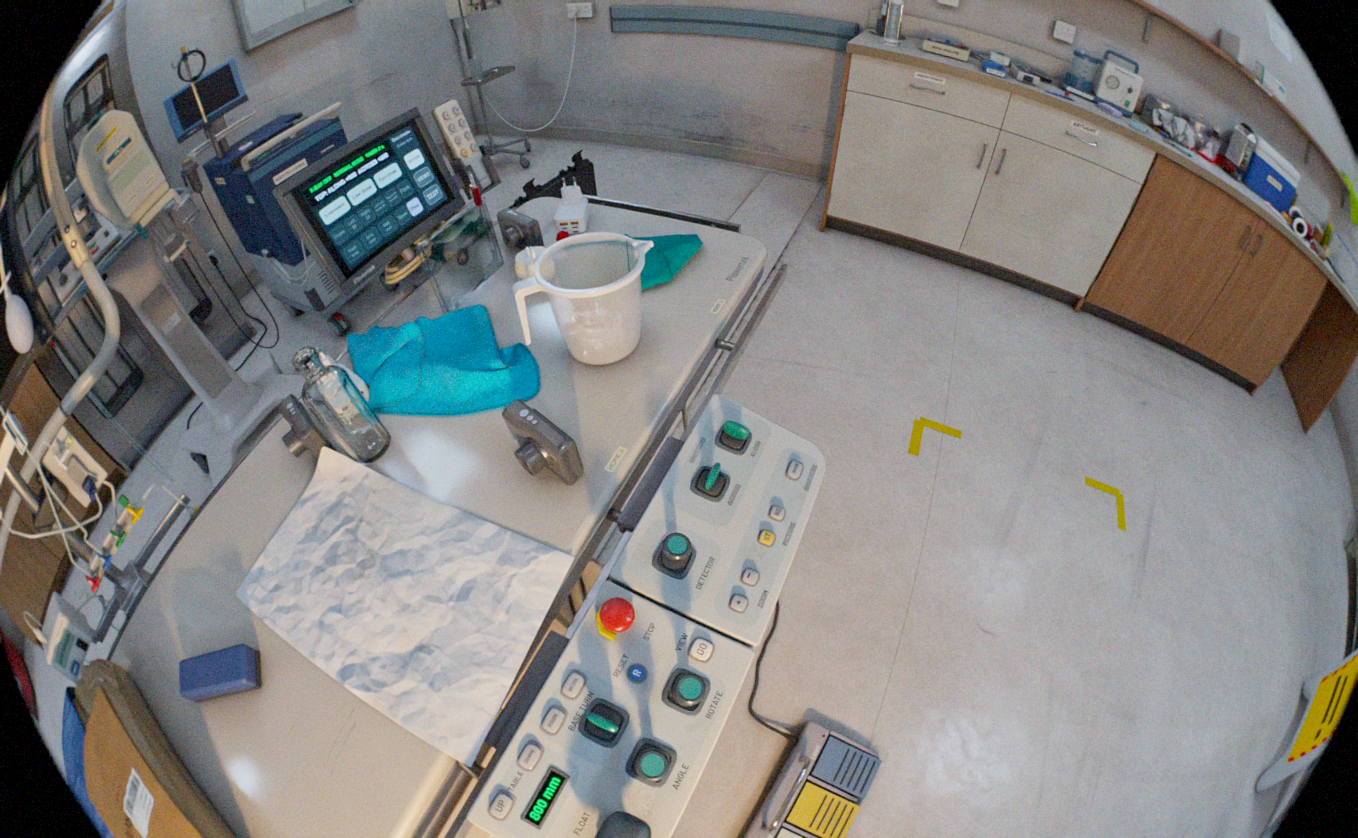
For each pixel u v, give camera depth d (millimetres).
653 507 487
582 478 520
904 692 1052
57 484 288
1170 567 1167
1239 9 673
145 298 965
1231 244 1279
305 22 1731
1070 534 1279
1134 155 1334
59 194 317
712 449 531
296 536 470
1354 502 1084
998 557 1255
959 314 1910
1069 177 1549
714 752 992
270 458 538
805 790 894
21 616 625
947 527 1324
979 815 843
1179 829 642
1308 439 1421
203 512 484
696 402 1630
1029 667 1053
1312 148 826
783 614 1195
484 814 310
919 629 1148
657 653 405
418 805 319
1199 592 1095
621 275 620
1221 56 939
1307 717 517
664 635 415
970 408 1596
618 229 830
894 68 1590
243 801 283
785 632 1166
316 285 1684
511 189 2680
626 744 358
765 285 2015
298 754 327
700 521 482
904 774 931
